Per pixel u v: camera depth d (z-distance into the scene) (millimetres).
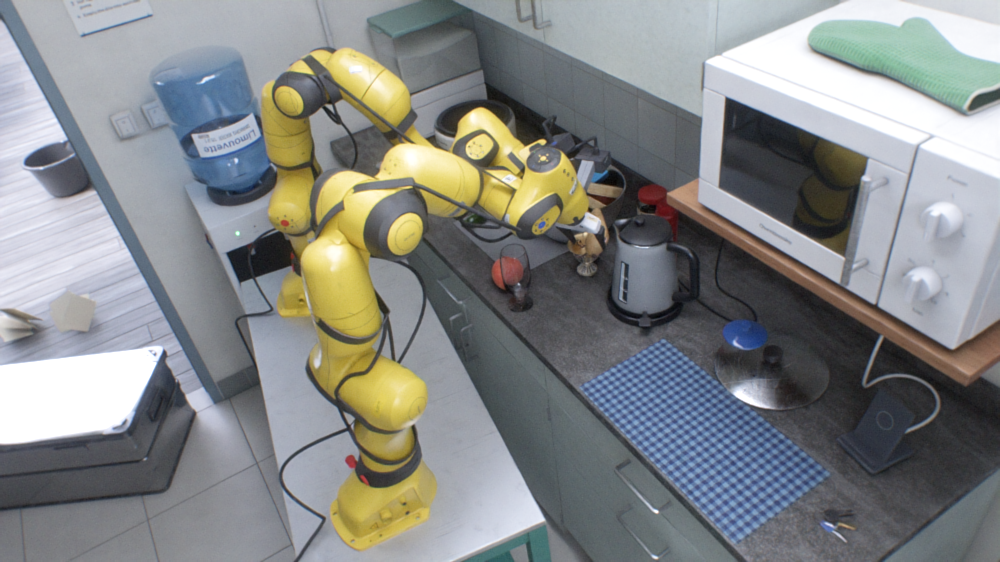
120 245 4019
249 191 2274
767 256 1165
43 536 2592
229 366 2933
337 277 1140
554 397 1805
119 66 2208
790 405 1486
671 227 1649
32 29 2051
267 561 2399
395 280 2099
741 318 1705
